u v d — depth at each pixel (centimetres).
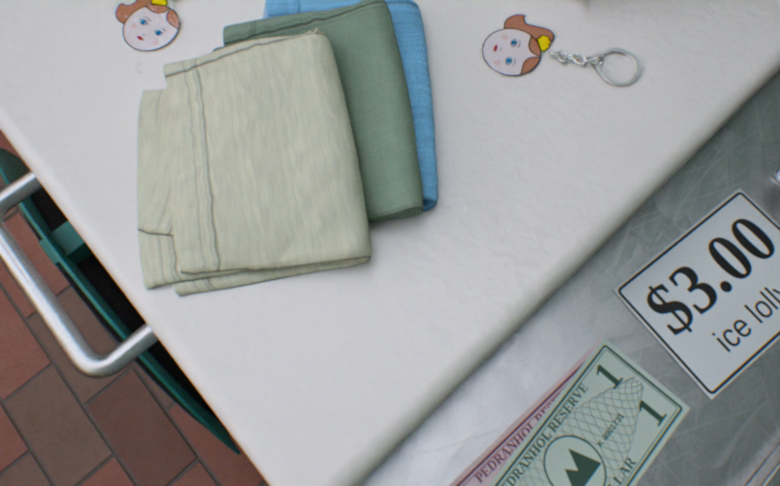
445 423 42.9
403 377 37.5
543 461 41.6
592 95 45.3
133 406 123.5
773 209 48.9
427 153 41.8
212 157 40.8
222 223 39.4
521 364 44.4
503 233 41.1
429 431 42.7
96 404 123.7
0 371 126.6
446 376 37.7
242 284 39.8
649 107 44.9
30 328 130.1
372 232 41.3
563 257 40.5
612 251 47.7
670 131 44.1
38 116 45.1
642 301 46.0
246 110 41.1
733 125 51.9
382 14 43.9
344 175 39.2
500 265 40.3
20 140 44.5
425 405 37.2
